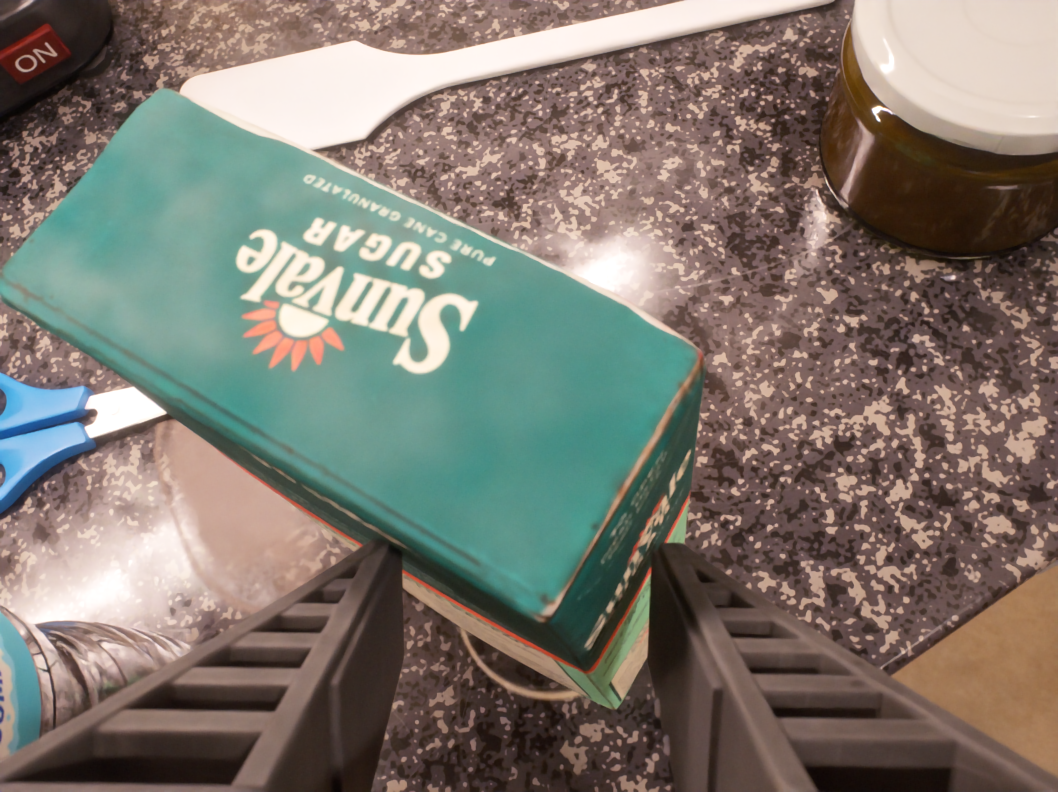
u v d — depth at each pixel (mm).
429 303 111
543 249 317
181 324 115
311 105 350
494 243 114
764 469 278
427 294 112
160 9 387
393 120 347
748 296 300
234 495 298
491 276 112
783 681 91
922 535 265
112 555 298
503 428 105
